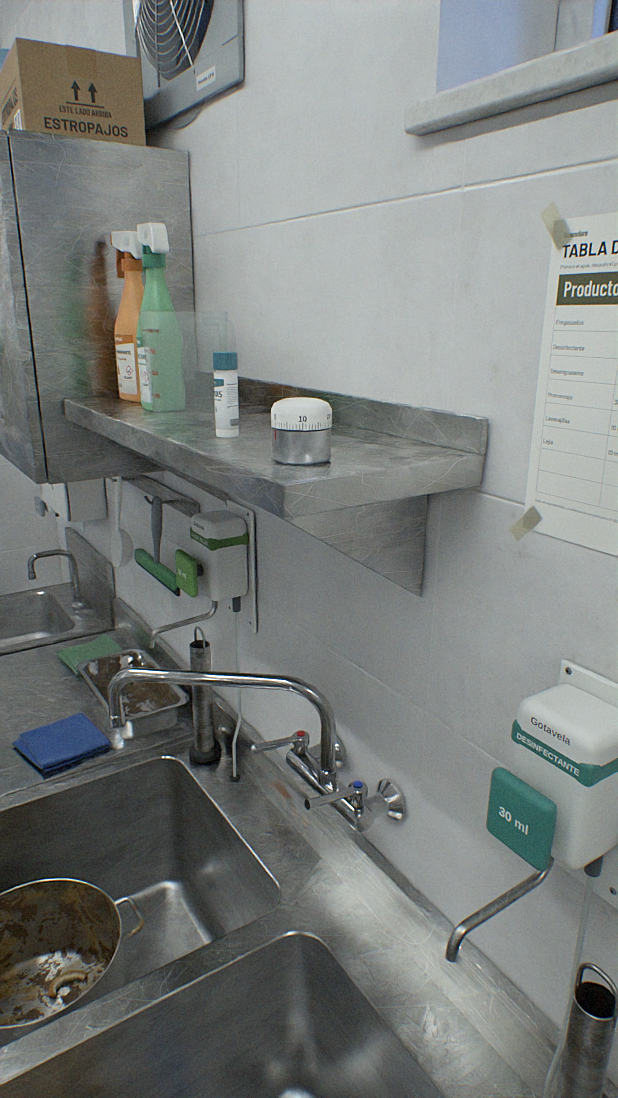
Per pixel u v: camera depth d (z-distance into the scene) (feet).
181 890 5.131
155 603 5.961
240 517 4.239
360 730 3.585
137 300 3.761
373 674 3.401
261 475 2.207
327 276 3.165
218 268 4.012
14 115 3.962
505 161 2.268
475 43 2.491
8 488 8.172
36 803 4.512
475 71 2.523
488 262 2.395
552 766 2.158
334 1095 3.611
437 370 2.686
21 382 3.983
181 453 2.712
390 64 2.619
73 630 6.929
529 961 2.821
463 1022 3.096
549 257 2.193
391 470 2.311
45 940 4.564
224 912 4.573
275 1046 3.693
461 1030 3.061
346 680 3.616
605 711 2.163
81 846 4.764
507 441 2.459
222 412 2.791
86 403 3.841
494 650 2.687
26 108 3.731
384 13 2.600
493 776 2.213
